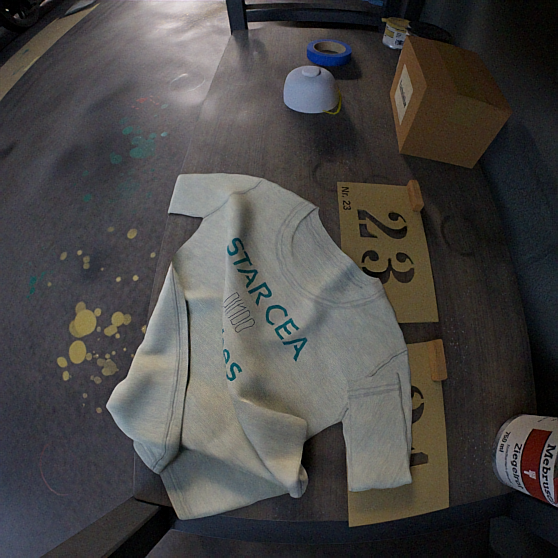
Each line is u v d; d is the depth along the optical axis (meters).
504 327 0.325
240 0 0.568
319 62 0.550
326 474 0.271
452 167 0.431
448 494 0.249
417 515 0.260
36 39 1.416
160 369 0.303
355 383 0.302
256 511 0.255
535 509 0.206
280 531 0.261
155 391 0.291
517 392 0.291
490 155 0.479
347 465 0.272
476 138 0.366
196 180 0.420
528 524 0.208
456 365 0.311
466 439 0.275
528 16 0.286
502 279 0.352
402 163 0.432
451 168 0.430
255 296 0.344
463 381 0.303
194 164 0.438
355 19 0.767
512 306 0.336
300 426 0.279
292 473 0.240
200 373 0.315
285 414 0.280
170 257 0.374
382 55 0.581
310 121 0.471
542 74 0.297
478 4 0.396
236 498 0.258
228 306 0.328
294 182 0.417
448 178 0.421
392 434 0.278
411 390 0.303
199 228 0.389
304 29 0.643
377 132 0.460
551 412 0.303
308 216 0.391
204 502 0.256
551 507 0.187
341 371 0.311
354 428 0.282
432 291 0.345
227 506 0.253
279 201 0.401
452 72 0.330
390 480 0.251
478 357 0.313
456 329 0.328
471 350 0.317
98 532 0.174
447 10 0.514
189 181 0.418
